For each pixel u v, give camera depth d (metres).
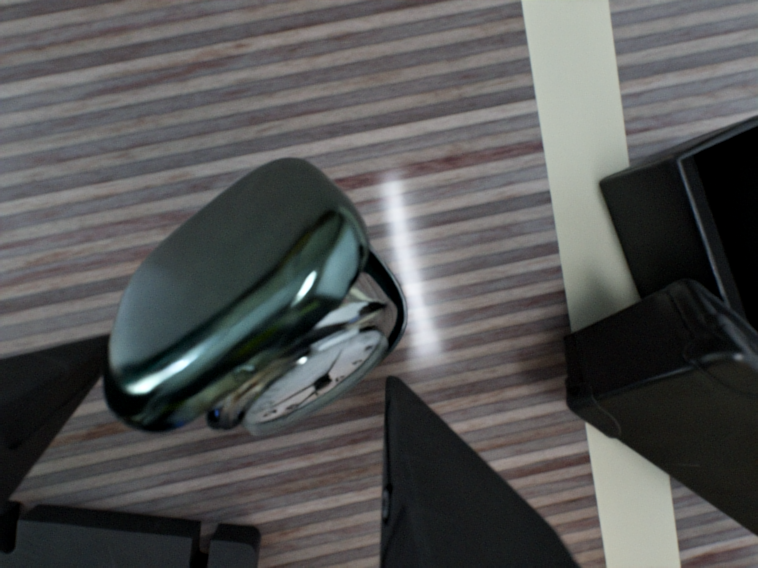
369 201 0.139
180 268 0.087
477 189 0.140
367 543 0.152
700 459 0.112
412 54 0.135
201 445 0.145
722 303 0.108
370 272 0.139
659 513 0.157
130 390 0.066
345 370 0.108
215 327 0.064
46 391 0.073
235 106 0.133
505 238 0.143
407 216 0.140
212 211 0.100
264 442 0.146
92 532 0.137
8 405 0.065
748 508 0.120
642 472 0.155
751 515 0.122
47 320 0.138
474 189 0.140
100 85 0.131
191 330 0.067
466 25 0.134
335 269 0.065
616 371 0.109
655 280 0.134
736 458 0.106
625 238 0.140
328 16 0.132
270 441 0.146
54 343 0.139
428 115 0.137
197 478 0.146
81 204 0.134
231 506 0.148
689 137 0.142
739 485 0.113
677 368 0.094
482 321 0.145
